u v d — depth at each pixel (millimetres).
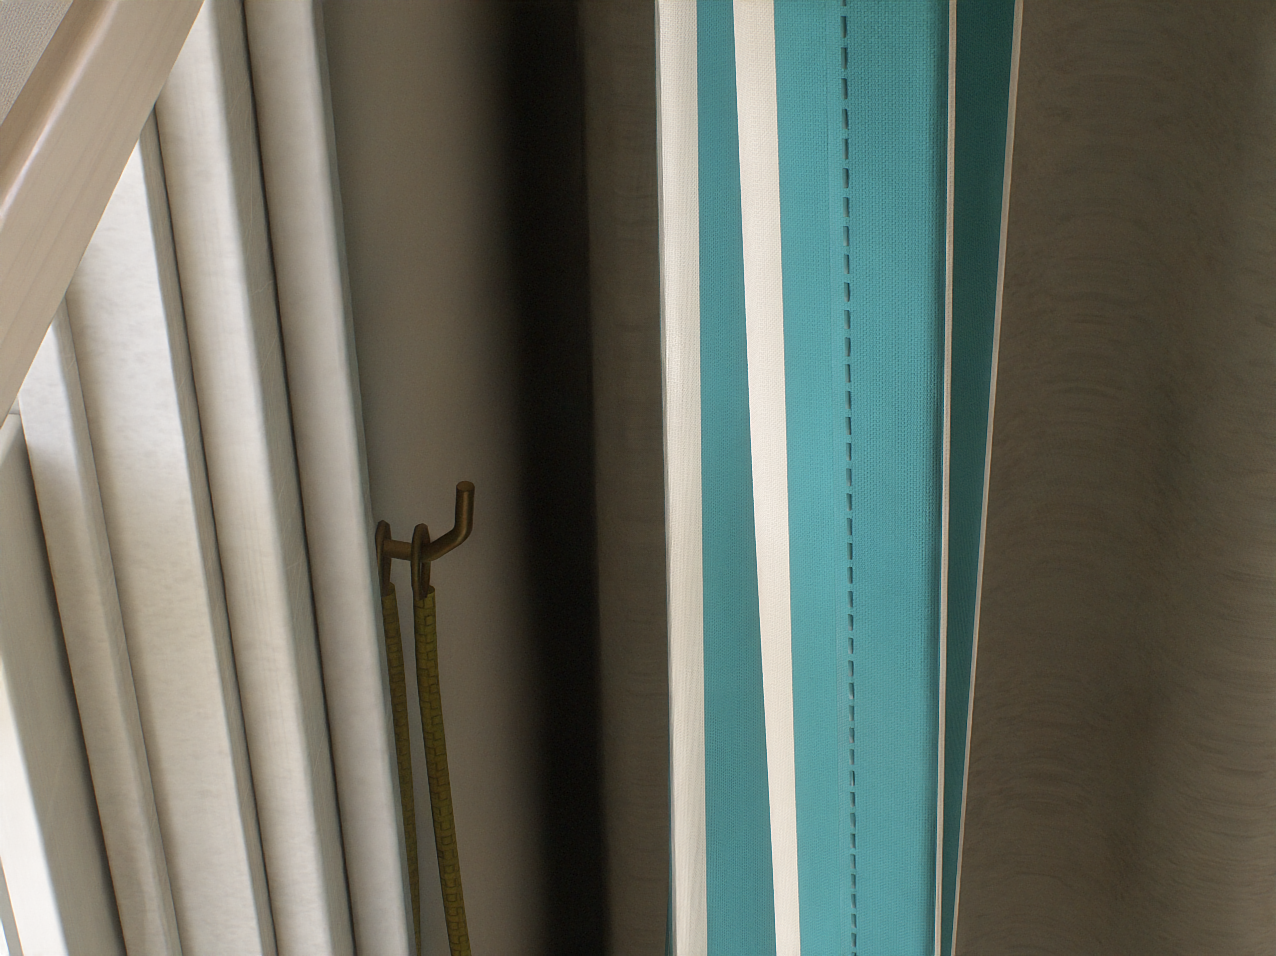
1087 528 1248
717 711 775
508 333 1384
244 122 615
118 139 402
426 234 1059
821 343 638
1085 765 1331
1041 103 1107
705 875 816
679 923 829
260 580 677
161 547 655
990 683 1300
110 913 720
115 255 603
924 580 671
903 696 694
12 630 623
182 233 615
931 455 649
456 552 1177
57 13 391
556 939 1764
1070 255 1160
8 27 366
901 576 672
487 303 1283
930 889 732
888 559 669
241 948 742
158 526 651
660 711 1435
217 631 676
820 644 691
